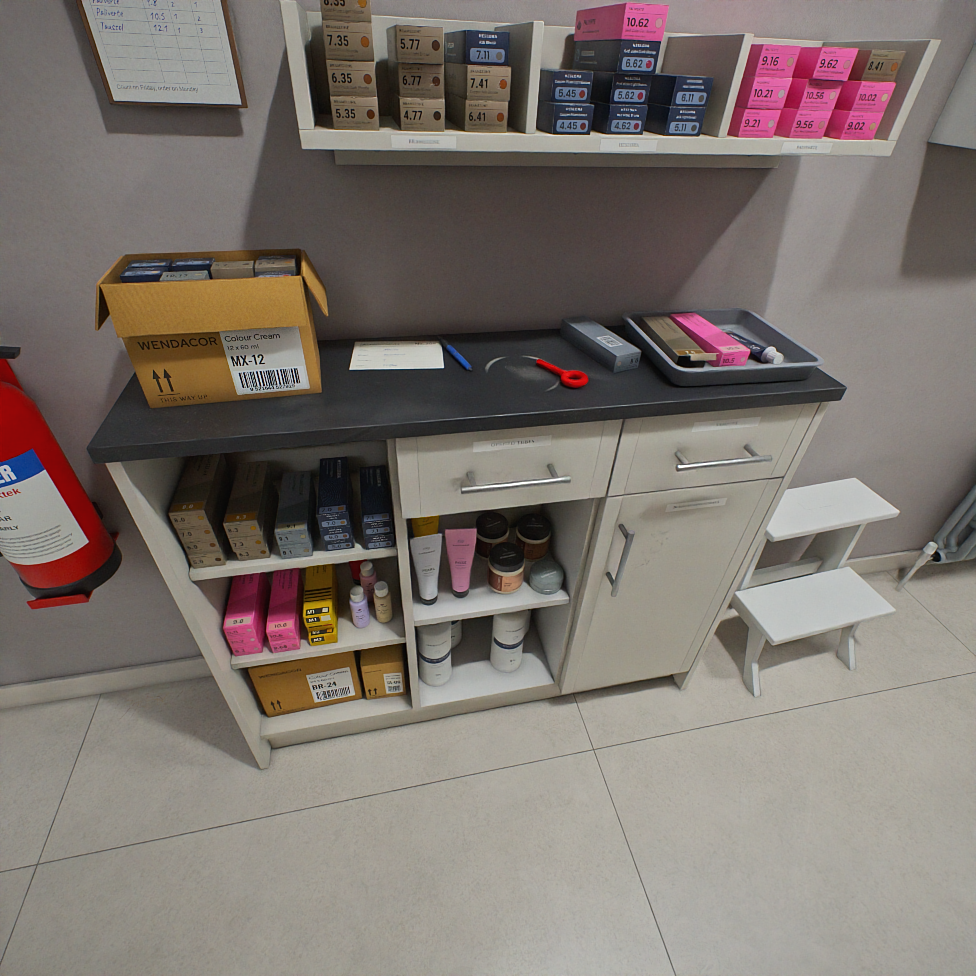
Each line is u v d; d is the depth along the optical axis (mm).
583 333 906
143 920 1023
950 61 866
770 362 908
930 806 1234
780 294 1069
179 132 720
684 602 1166
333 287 884
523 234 895
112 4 619
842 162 931
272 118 731
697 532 1023
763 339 967
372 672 1195
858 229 1017
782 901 1083
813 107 687
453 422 739
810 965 1007
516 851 1133
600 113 672
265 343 713
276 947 999
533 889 1083
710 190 914
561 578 1125
